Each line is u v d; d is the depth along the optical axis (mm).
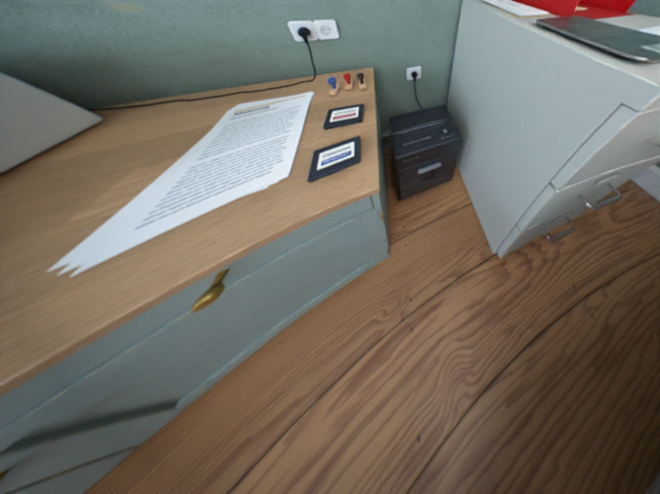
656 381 701
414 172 826
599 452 622
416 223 881
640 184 1115
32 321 321
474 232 869
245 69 667
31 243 380
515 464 595
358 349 667
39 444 419
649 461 631
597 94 340
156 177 435
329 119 534
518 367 666
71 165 471
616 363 703
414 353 663
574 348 703
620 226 957
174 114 568
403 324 694
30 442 412
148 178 435
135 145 497
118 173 449
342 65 780
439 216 905
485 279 771
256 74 688
